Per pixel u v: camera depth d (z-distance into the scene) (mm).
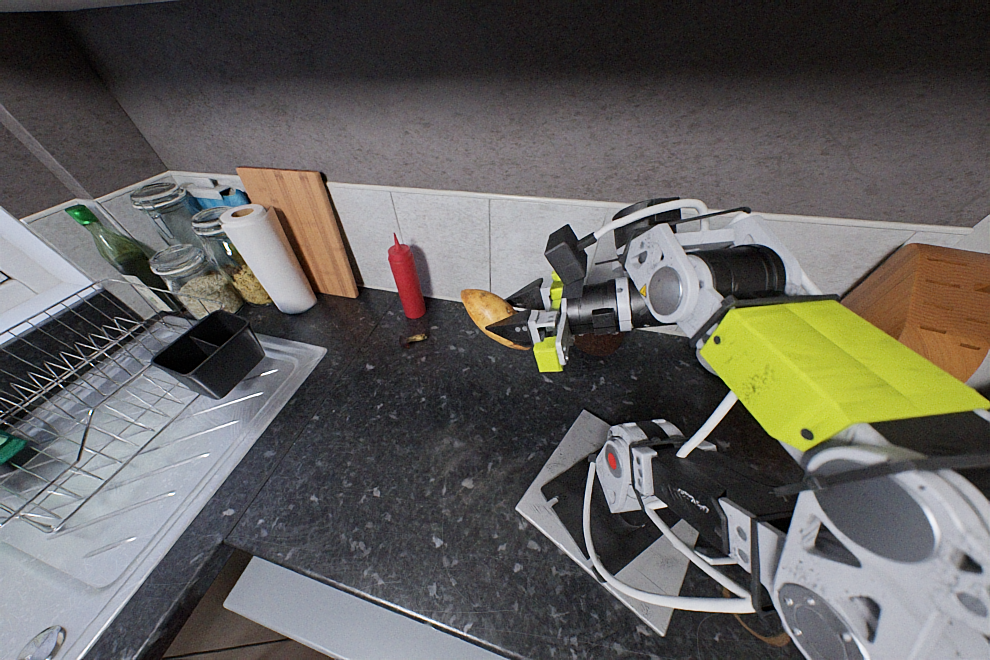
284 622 415
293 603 428
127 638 363
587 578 382
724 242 243
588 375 590
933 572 103
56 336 621
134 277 676
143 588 395
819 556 139
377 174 582
